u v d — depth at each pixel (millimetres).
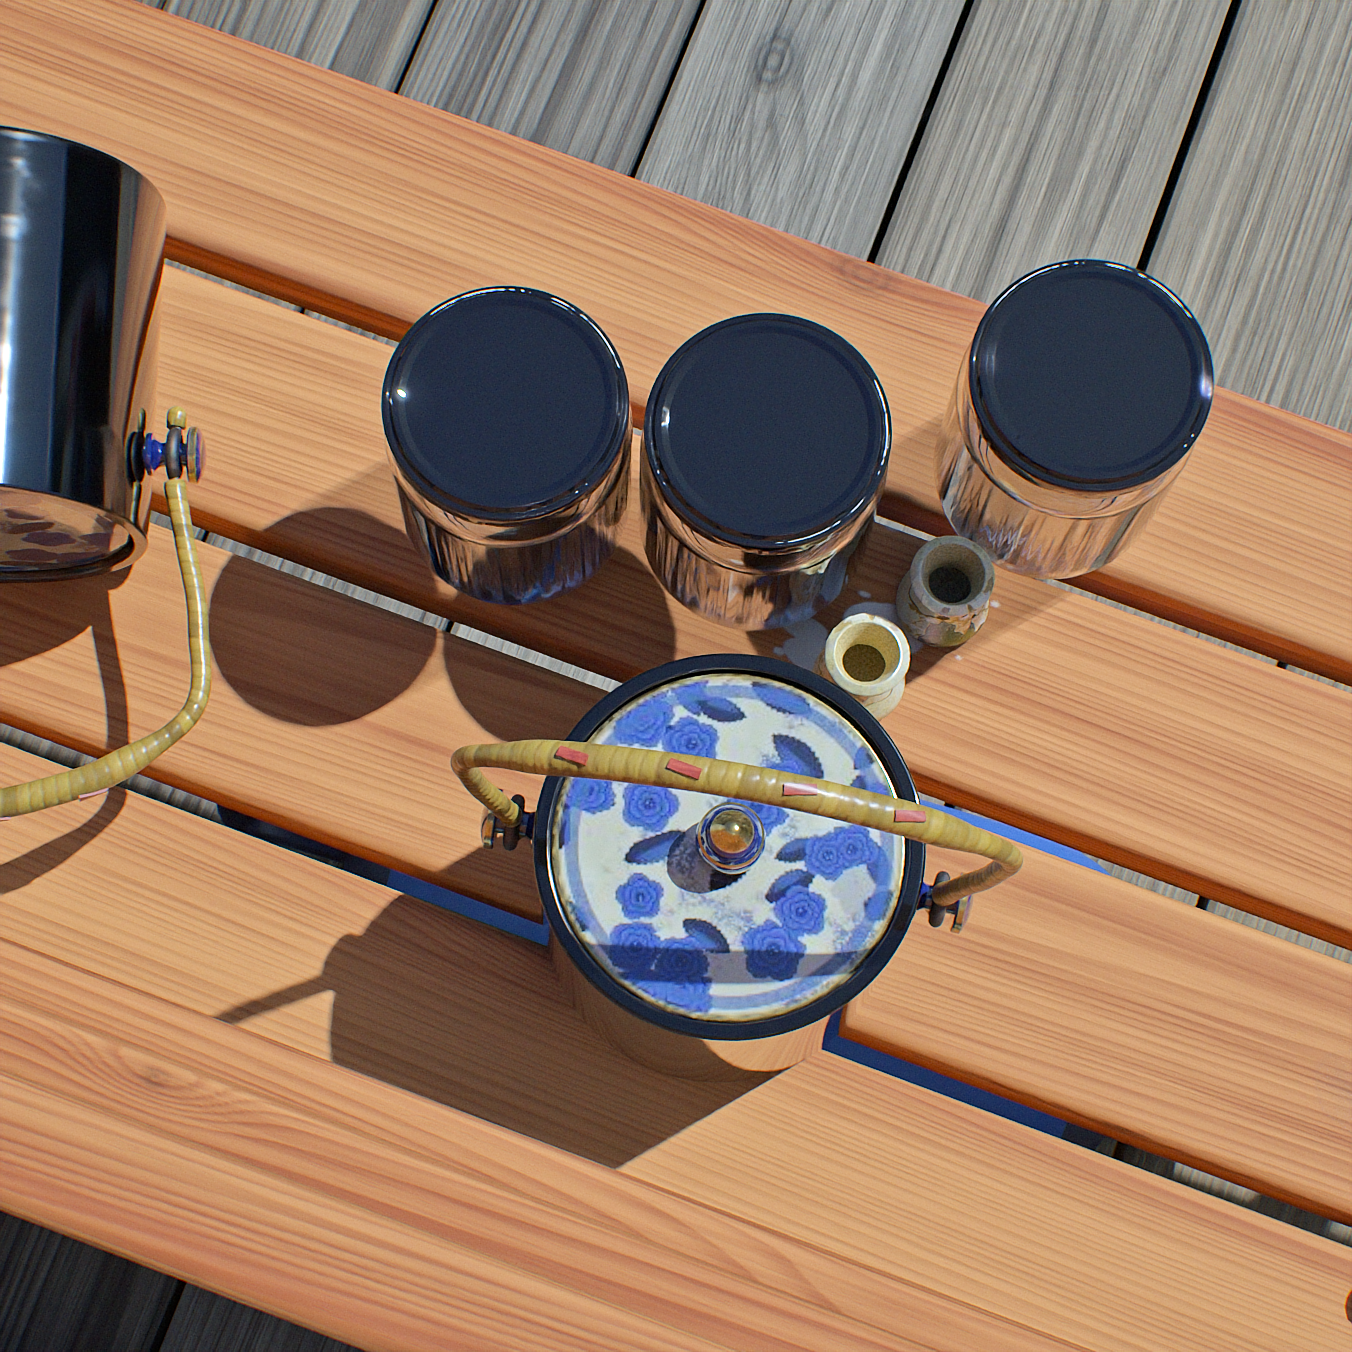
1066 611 1121
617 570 1121
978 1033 1082
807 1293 862
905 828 870
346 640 1112
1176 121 1675
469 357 1005
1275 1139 1075
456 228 1153
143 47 1168
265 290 1171
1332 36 1690
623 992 950
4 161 1019
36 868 1089
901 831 871
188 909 1087
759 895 960
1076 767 1107
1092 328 1012
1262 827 1103
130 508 1035
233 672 1108
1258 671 1117
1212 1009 1086
